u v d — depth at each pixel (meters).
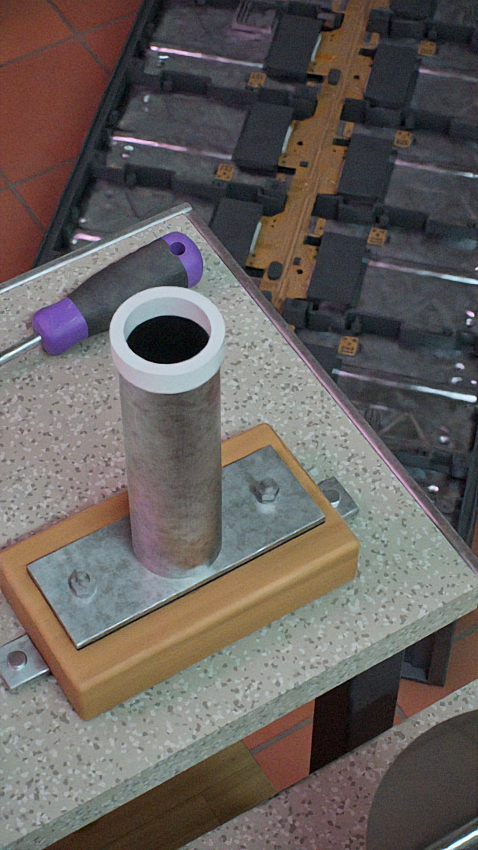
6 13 2.364
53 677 0.872
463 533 1.693
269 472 0.896
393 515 0.930
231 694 0.867
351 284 1.884
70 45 2.327
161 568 0.853
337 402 0.975
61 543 0.877
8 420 0.966
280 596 0.872
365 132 2.036
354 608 0.896
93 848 1.347
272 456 0.902
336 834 0.887
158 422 0.757
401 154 2.015
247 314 1.011
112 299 0.983
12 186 2.176
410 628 0.896
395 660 0.988
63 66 2.303
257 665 0.876
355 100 2.048
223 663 0.877
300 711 1.750
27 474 0.944
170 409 0.749
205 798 1.372
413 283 1.901
